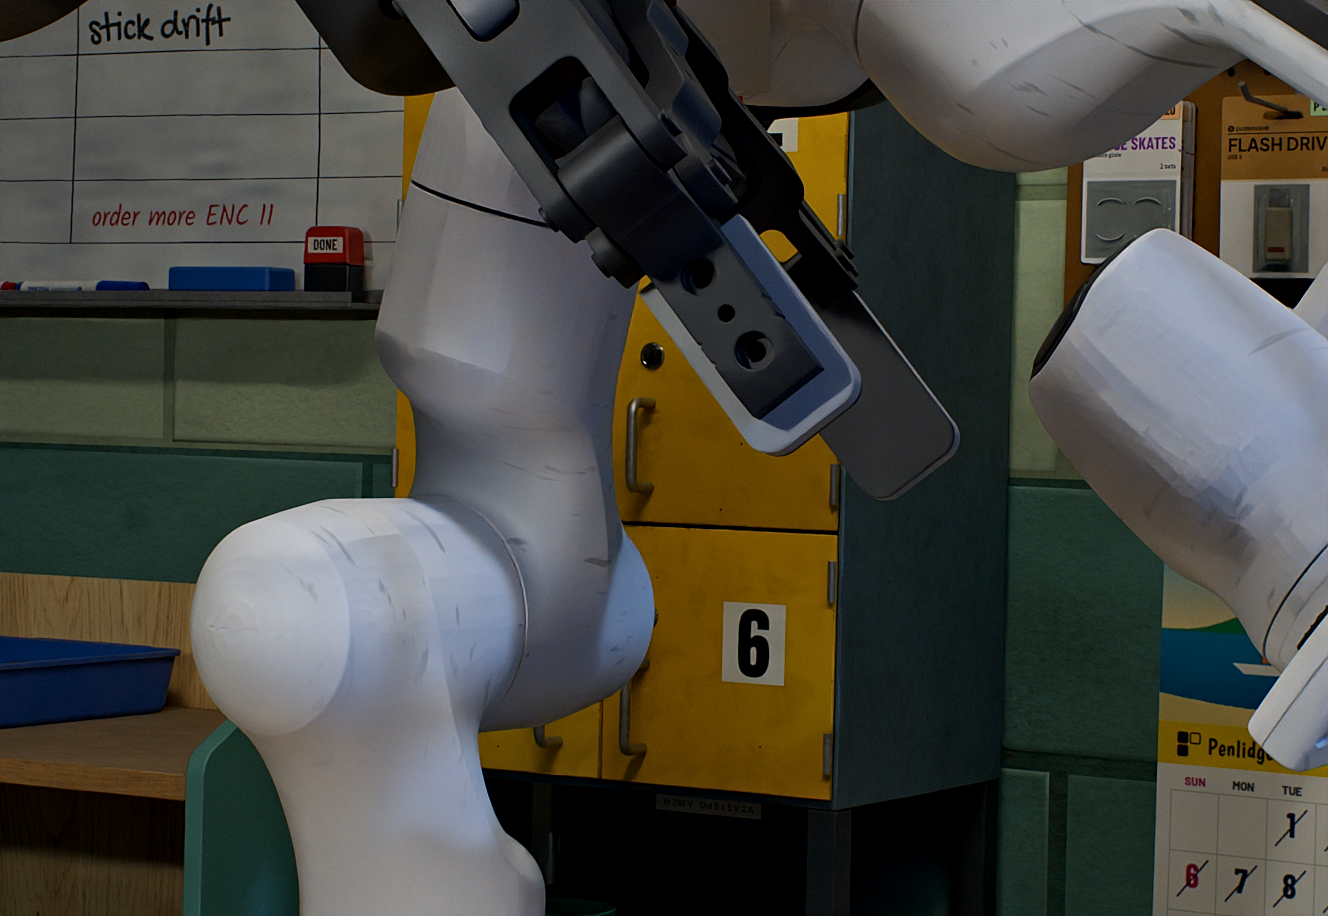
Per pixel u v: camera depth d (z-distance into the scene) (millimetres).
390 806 1442
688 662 2167
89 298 2680
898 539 2180
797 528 2125
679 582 2170
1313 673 966
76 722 2550
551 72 554
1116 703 2294
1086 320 1063
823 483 2115
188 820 2215
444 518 1473
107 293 2671
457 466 1514
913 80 1246
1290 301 2207
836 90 1413
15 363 2809
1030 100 1217
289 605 1398
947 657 2248
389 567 1420
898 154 2164
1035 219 2325
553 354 1440
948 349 2236
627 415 2159
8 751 2337
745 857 2445
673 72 580
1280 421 1028
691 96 578
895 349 646
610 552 1511
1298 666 970
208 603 1421
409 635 1419
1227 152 2199
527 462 1480
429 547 1444
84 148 2755
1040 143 1236
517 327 1432
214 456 2702
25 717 2504
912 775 2208
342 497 2633
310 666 1398
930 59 1235
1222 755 2251
